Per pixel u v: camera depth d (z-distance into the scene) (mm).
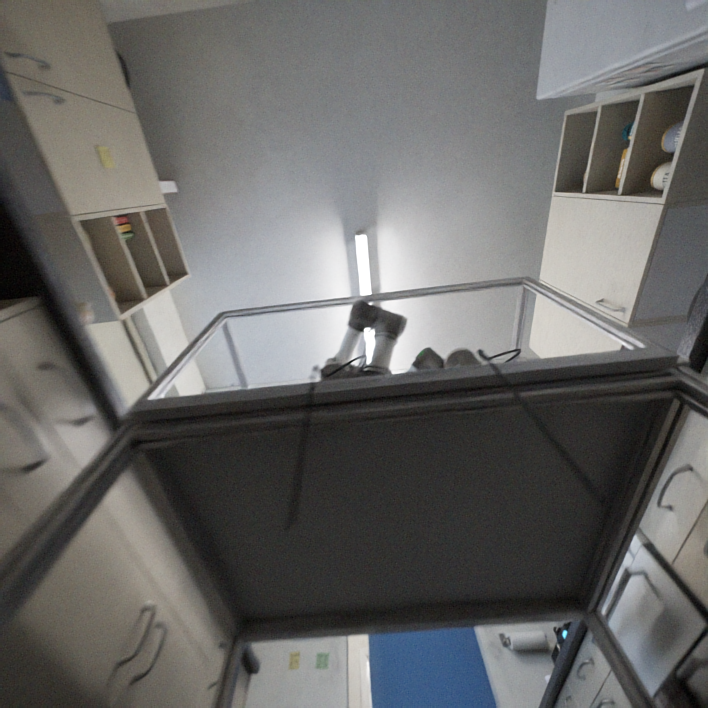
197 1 1615
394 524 963
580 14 1050
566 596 1149
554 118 1907
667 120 1265
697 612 905
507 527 974
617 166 1539
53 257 1250
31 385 711
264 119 1896
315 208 2114
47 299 752
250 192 2068
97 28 1421
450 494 907
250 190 2063
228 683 1057
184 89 1830
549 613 1121
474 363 898
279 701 2215
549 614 1118
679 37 763
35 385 720
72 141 1224
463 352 956
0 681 599
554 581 1106
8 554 506
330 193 2075
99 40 1426
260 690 2275
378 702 2423
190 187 2052
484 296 2393
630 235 1340
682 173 1141
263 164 1999
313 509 930
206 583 1029
